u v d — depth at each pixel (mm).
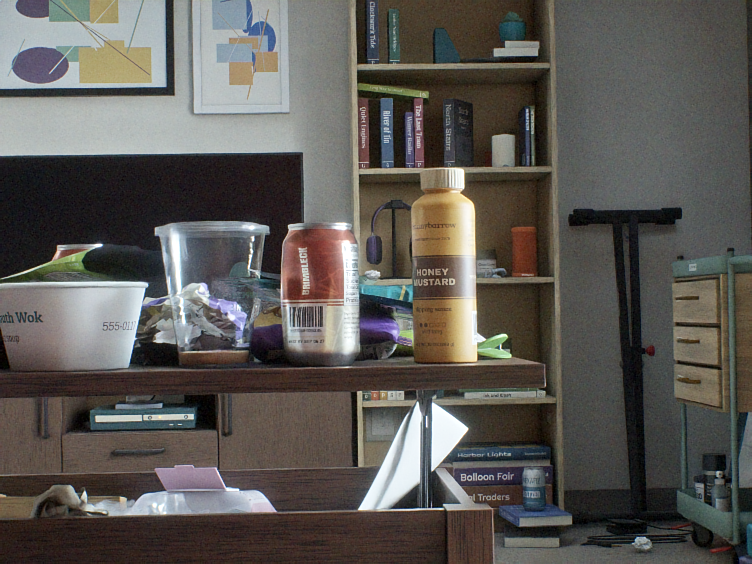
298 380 1171
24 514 1790
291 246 1200
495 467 4228
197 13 4467
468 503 1516
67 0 4455
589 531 4218
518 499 4217
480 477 4223
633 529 4165
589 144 4548
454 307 1216
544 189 4371
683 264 3825
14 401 3992
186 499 1758
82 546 1454
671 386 4547
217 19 4476
